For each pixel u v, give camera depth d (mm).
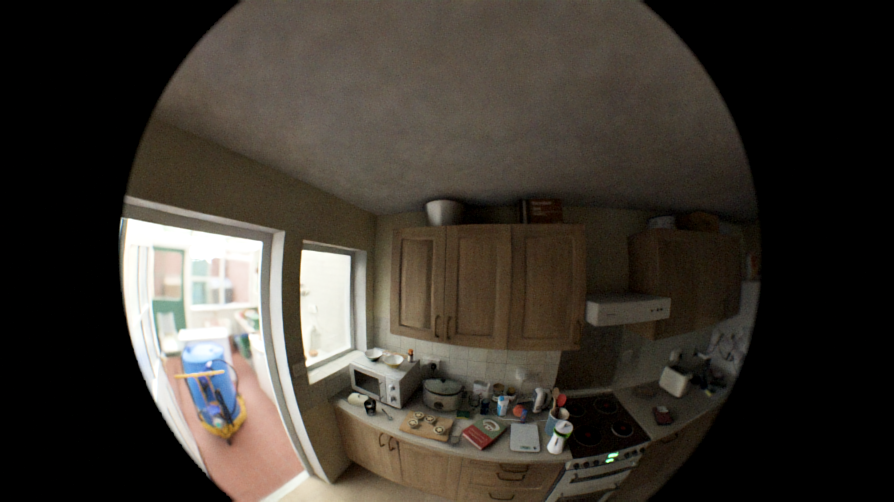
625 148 422
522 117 443
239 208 509
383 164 764
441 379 1068
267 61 169
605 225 1011
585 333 987
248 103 257
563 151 563
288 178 749
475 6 145
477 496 538
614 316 615
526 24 163
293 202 802
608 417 590
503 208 1270
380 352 1247
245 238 655
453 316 988
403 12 159
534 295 866
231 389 796
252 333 1548
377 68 293
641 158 430
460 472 625
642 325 699
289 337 747
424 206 1189
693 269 490
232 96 200
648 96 187
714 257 389
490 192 1047
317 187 944
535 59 242
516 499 458
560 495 353
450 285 1011
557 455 472
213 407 460
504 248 939
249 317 1658
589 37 137
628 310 590
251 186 552
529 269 892
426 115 474
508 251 931
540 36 181
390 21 176
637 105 235
